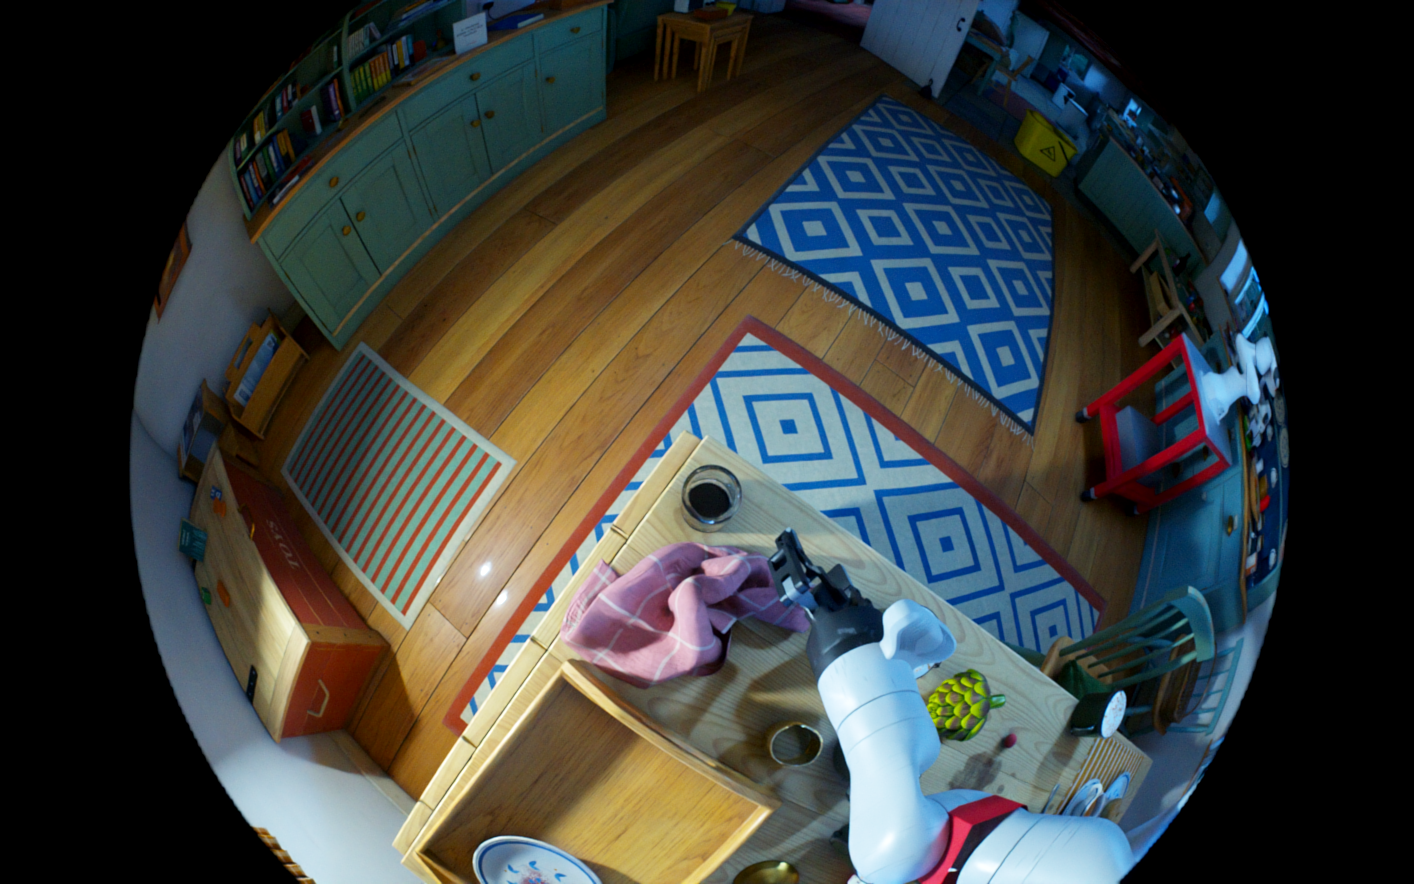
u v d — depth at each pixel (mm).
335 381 1366
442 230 1553
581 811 465
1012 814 179
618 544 610
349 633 954
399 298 1492
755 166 1834
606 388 1457
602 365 1478
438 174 1312
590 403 1438
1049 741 536
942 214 1890
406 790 1004
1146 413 1761
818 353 1566
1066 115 2872
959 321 1685
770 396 1495
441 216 1492
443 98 1024
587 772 484
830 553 600
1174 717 711
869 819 233
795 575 405
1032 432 1581
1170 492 1223
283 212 733
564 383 1449
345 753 907
